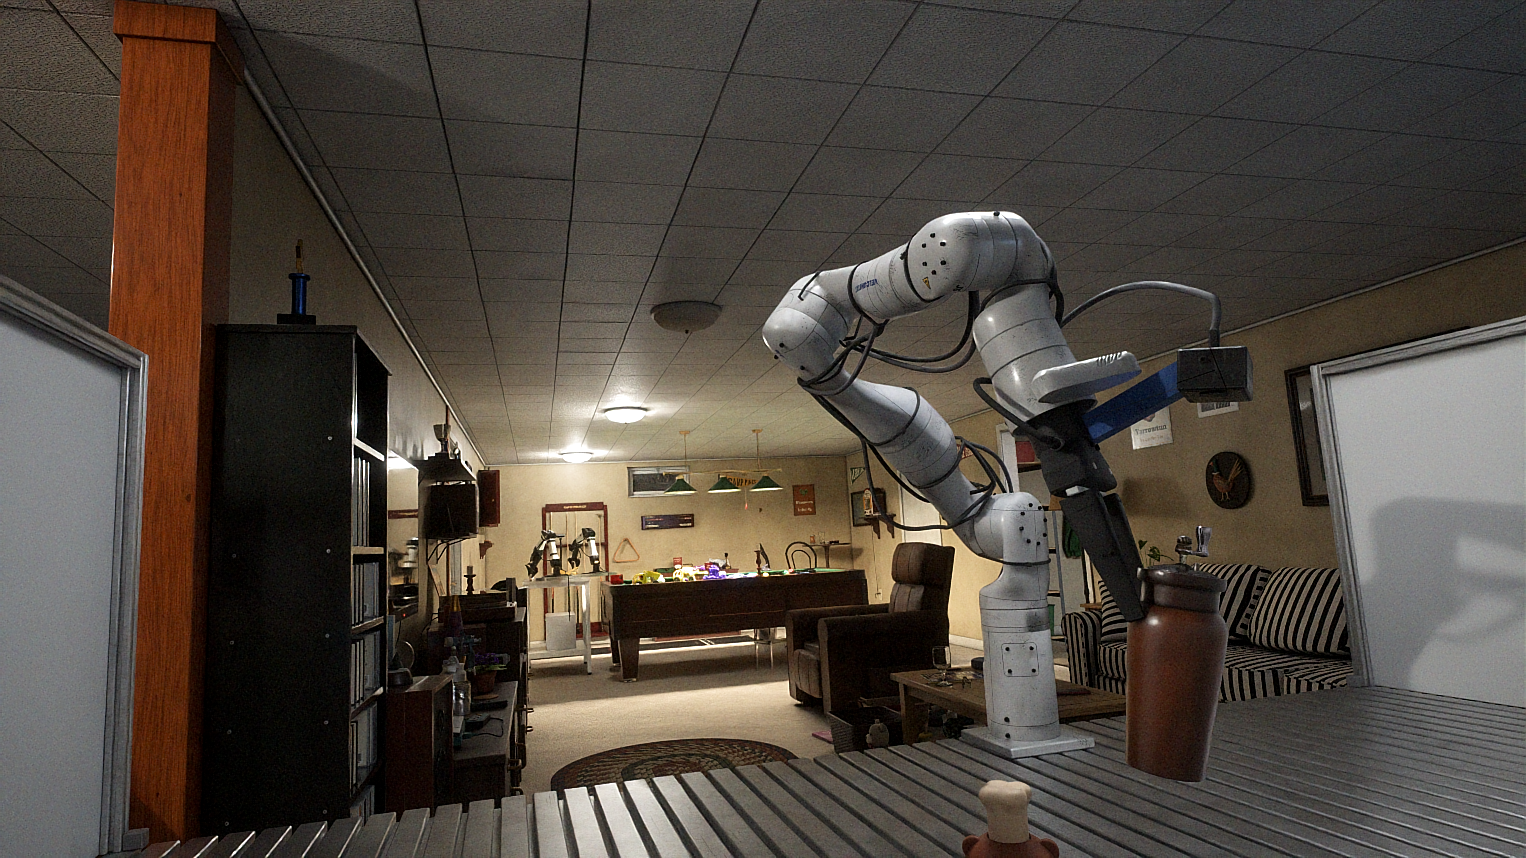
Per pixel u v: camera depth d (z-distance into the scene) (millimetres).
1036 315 711
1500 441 1231
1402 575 1369
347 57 1822
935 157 2464
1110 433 689
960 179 2627
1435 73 2139
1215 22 1867
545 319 3954
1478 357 1258
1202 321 4708
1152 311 4421
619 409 6527
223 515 1593
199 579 1533
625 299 3705
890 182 2622
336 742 1586
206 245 1596
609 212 2739
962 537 1200
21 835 760
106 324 3661
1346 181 2811
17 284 730
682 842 847
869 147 2378
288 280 2179
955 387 6439
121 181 1567
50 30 1681
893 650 5120
